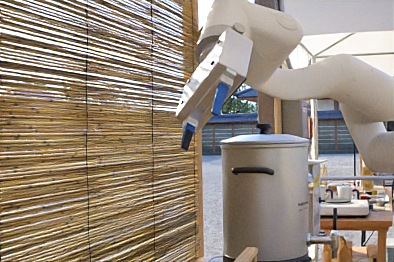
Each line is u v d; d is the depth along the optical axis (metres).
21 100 0.818
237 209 1.217
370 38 3.979
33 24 0.841
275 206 1.182
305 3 2.349
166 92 1.355
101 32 1.051
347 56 0.810
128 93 1.157
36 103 0.855
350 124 0.937
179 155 1.433
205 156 35.506
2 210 0.771
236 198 1.219
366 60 3.998
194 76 0.700
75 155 0.965
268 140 1.179
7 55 0.783
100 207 1.047
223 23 0.702
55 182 0.903
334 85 0.804
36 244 0.847
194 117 0.672
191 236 1.502
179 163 1.432
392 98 0.823
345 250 2.924
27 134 0.832
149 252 1.252
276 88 0.834
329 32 2.303
